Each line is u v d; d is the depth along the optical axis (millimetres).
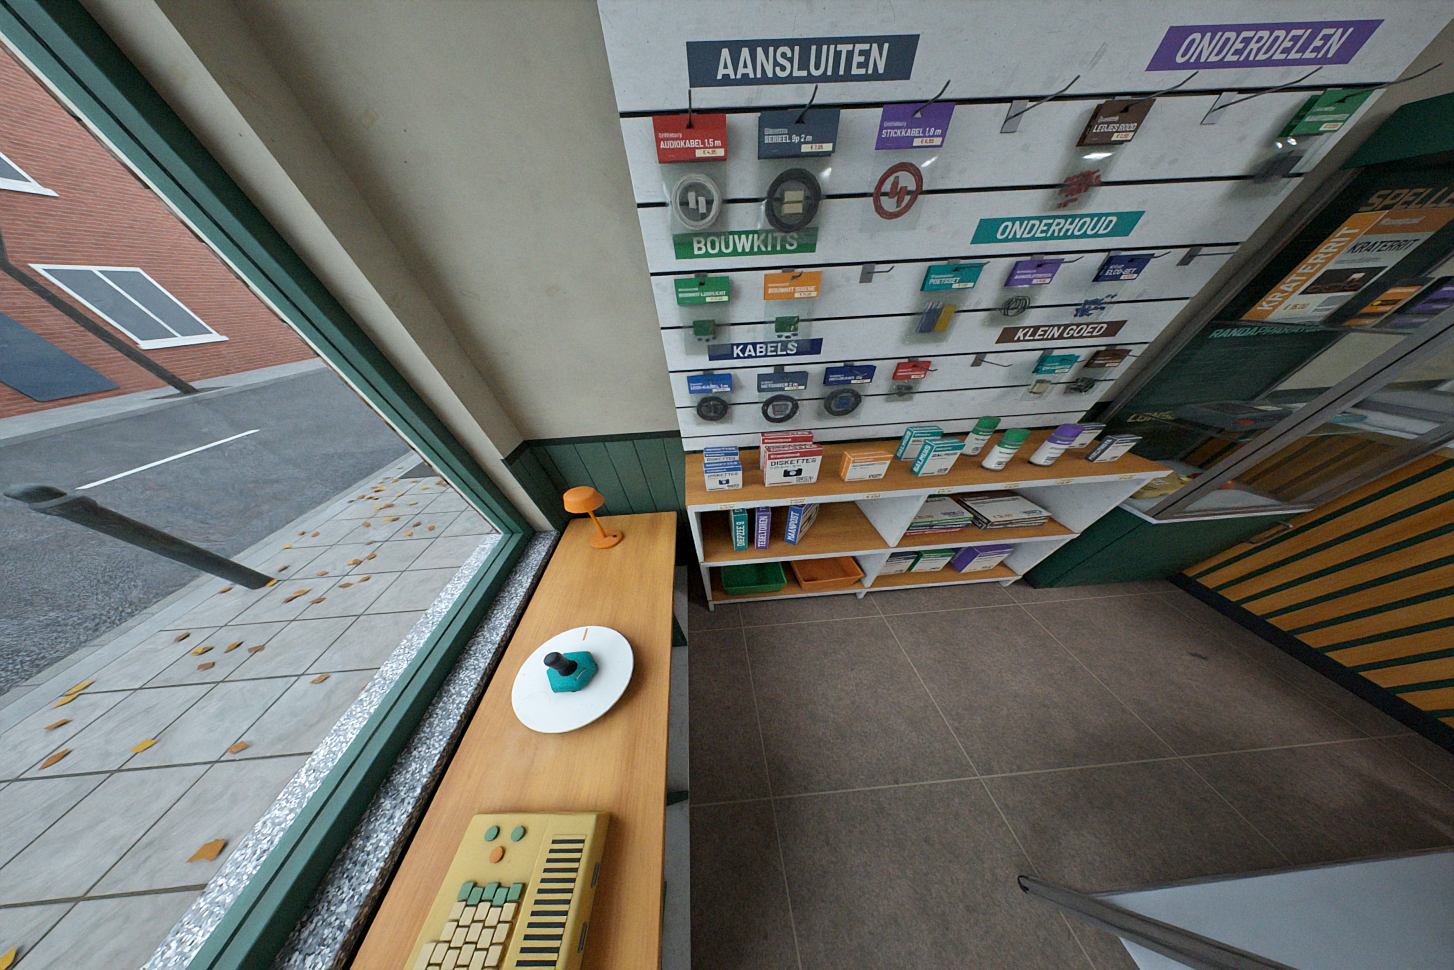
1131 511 1068
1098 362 923
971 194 641
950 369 928
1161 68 538
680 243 666
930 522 1115
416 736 645
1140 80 546
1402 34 530
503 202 623
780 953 696
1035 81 539
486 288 725
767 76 514
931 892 756
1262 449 802
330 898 474
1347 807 841
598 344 834
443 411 801
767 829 855
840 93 533
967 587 1481
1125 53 524
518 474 985
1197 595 1375
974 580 1381
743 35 485
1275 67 546
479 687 732
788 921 730
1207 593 1346
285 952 436
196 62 412
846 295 762
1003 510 1179
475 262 689
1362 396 678
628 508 1332
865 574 1353
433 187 601
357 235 584
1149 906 611
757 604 1454
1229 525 1065
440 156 573
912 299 779
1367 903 603
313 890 476
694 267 699
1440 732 931
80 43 372
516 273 709
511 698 714
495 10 471
